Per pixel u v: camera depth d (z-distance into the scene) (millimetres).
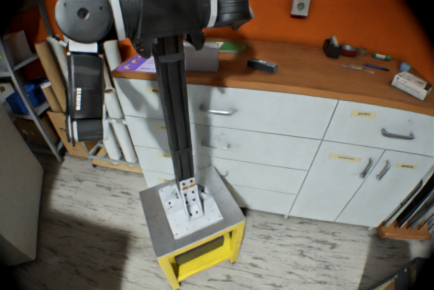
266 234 1262
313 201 1138
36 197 1356
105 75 1299
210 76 806
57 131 1575
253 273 1095
